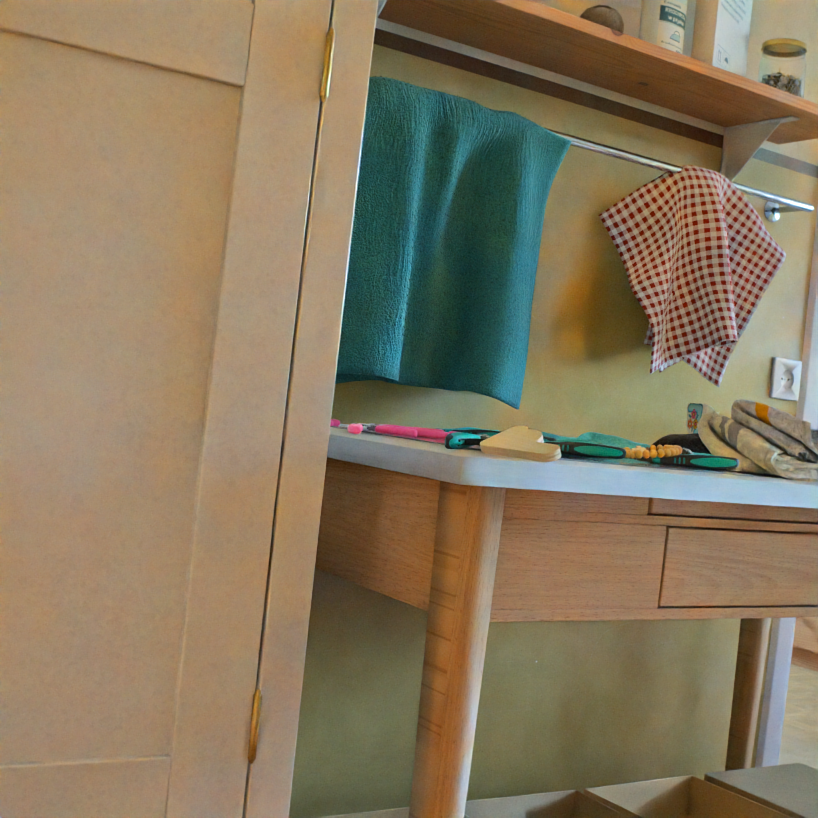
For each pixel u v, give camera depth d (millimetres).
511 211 1765
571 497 1163
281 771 1077
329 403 1081
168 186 997
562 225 1976
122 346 984
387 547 1212
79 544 974
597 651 2073
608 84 1977
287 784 1081
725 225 1971
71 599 973
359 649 1813
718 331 1940
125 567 996
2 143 921
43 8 922
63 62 942
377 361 1628
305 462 1072
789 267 2282
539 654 2003
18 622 950
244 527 1043
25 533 949
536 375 1964
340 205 1075
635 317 2074
